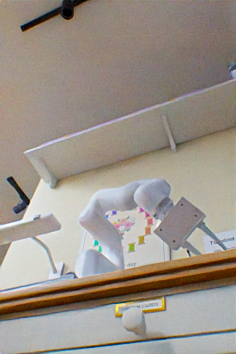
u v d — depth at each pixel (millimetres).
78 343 445
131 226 1344
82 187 1778
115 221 1413
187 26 1811
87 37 1894
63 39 1912
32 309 533
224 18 1770
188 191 1386
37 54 1981
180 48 1889
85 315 478
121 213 1441
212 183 1364
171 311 427
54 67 2024
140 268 474
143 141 1743
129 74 2012
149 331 417
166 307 434
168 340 398
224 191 1296
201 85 2019
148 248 1207
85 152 1820
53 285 519
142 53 1925
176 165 1579
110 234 1055
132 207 973
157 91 2067
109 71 2011
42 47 1952
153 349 396
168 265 457
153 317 430
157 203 885
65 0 1664
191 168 1509
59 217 1634
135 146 1767
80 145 1793
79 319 476
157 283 457
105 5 1779
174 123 1659
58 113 2227
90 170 1897
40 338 478
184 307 424
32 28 1888
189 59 1924
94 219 1020
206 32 1823
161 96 2086
